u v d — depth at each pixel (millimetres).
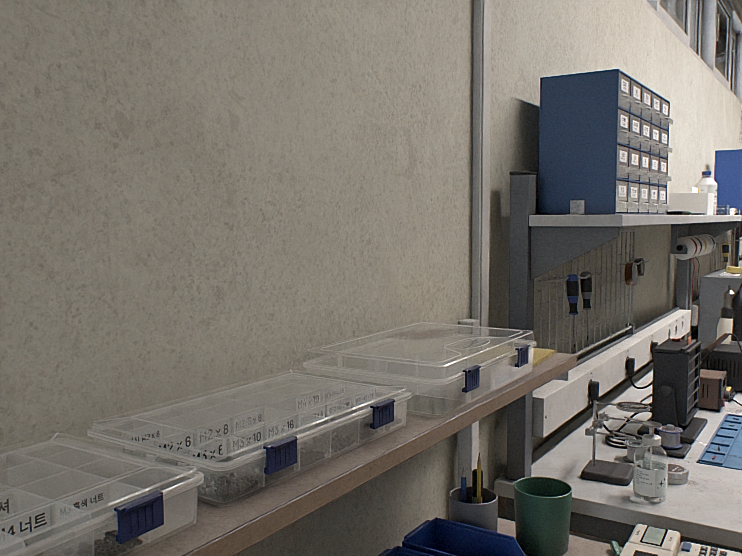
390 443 727
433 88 1219
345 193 1019
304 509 595
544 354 1163
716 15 3743
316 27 948
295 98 919
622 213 1503
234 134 831
